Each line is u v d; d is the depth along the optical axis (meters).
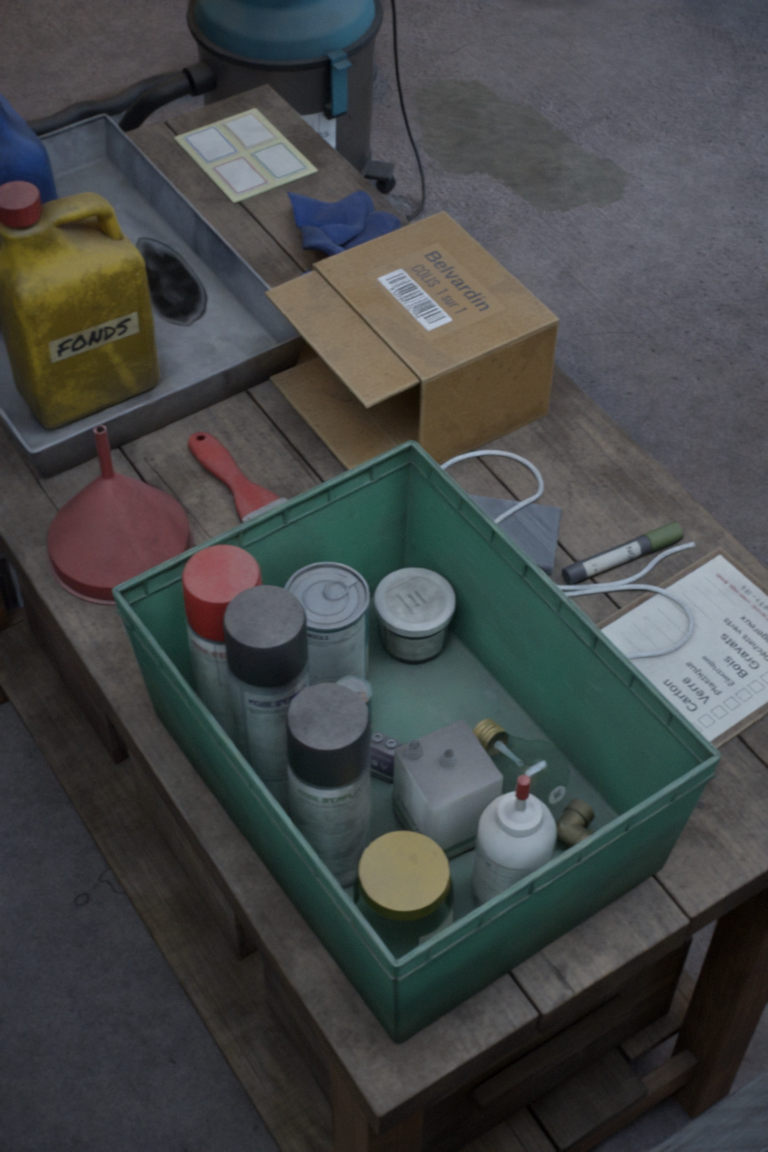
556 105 3.411
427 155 3.294
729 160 3.293
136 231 1.856
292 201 1.847
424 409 1.548
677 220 3.165
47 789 2.314
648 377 2.877
